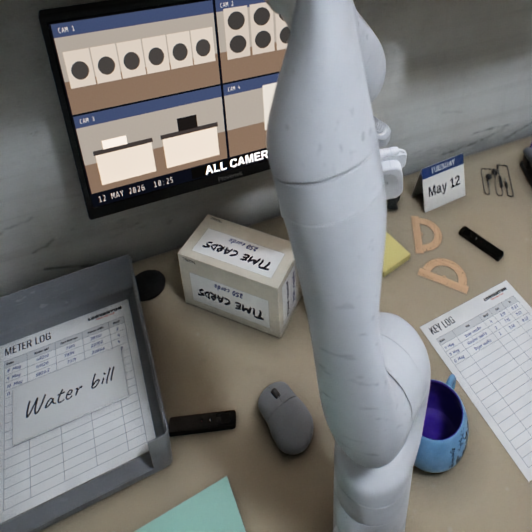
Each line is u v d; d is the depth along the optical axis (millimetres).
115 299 1010
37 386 868
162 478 781
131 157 914
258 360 930
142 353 927
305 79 385
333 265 439
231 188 1123
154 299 1018
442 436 836
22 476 769
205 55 895
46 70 868
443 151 1361
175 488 772
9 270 984
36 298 951
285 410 821
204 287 974
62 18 777
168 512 736
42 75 868
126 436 817
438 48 1211
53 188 955
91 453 796
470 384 910
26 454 792
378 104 1203
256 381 901
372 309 459
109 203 932
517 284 1079
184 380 897
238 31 903
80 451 798
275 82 976
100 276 994
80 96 834
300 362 930
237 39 909
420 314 1015
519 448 832
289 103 397
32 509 741
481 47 1268
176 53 872
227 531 722
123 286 1025
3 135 881
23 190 933
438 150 1352
